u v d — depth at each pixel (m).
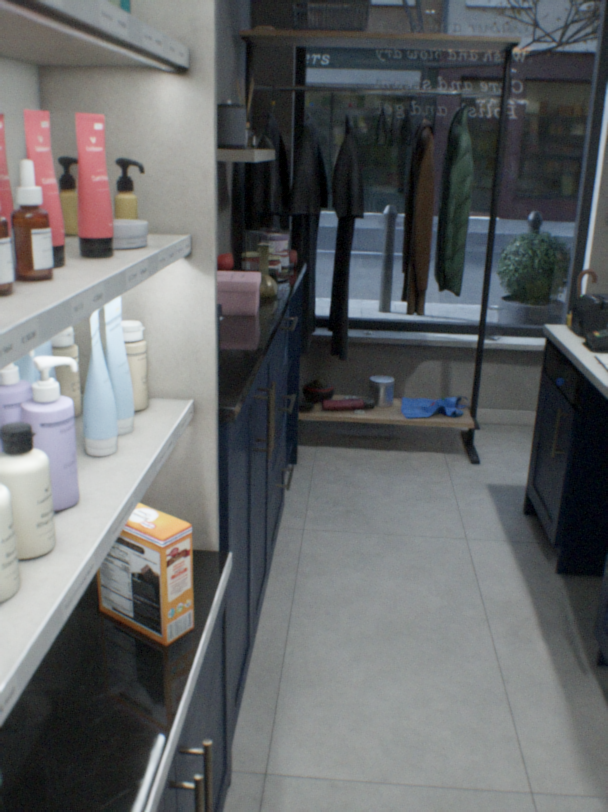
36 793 0.876
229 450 1.441
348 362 4.004
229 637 1.483
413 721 1.918
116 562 1.173
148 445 1.132
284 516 2.972
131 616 1.185
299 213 3.137
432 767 1.772
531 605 2.427
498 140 3.241
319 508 3.046
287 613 2.355
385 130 3.085
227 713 1.505
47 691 1.044
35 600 0.743
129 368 1.243
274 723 1.899
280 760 1.782
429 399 3.781
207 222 1.240
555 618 2.361
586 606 2.427
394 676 2.083
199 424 1.351
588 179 3.708
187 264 1.264
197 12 1.141
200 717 1.240
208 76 1.169
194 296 1.280
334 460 3.515
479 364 3.550
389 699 1.994
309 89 3.236
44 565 0.805
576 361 2.380
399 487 3.254
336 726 1.895
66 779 0.898
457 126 3.161
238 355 1.741
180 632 1.170
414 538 2.832
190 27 1.149
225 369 1.631
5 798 0.866
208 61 1.162
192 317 1.291
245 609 1.864
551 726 1.908
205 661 1.224
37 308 0.683
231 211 3.258
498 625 2.320
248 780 1.721
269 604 2.399
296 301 3.197
